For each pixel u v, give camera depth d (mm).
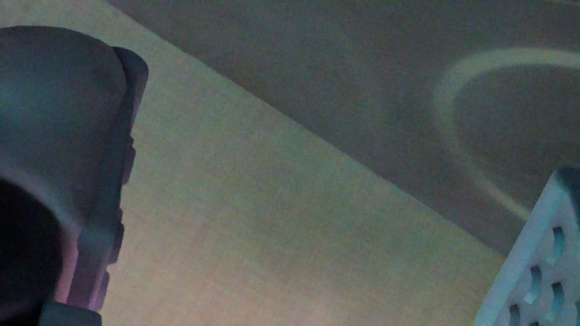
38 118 89
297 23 227
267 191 932
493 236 260
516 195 242
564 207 105
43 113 89
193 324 891
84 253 84
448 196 255
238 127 942
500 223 254
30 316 76
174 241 906
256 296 906
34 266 77
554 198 106
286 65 241
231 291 904
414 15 208
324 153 950
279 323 902
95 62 95
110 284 886
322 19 222
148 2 245
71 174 85
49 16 915
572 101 208
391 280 928
